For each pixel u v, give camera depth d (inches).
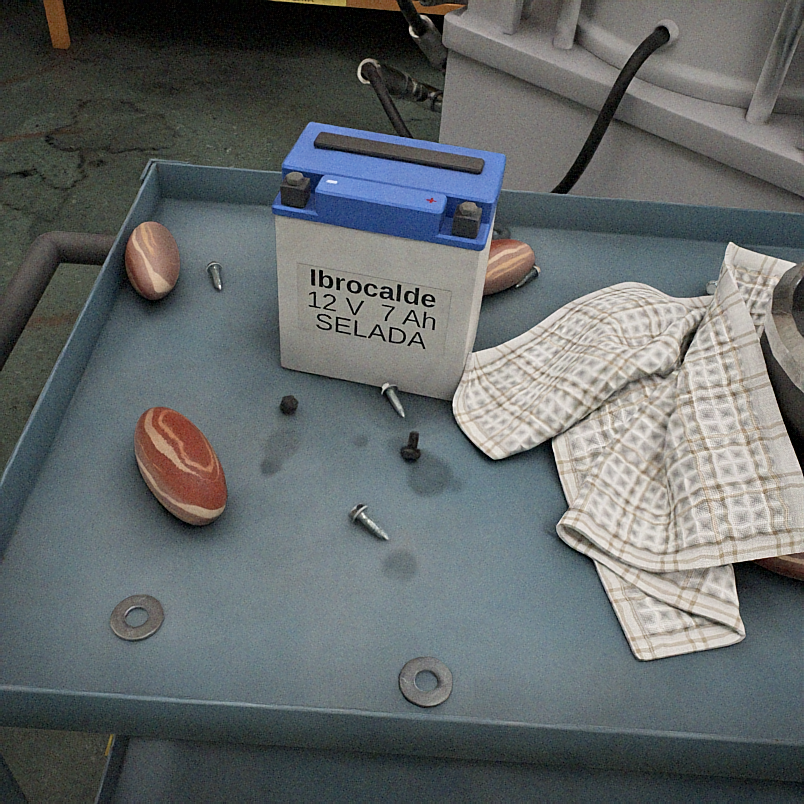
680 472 17.84
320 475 18.95
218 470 17.45
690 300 24.08
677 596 16.95
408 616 16.61
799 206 28.76
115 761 25.87
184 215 25.66
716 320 19.34
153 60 74.08
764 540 16.82
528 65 32.69
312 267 18.97
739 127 29.27
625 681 15.94
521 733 14.12
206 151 63.98
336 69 75.14
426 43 42.49
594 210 25.86
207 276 23.67
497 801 26.36
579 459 19.21
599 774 27.15
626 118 31.10
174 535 17.58
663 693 15.82
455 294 18.66
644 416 18.96
